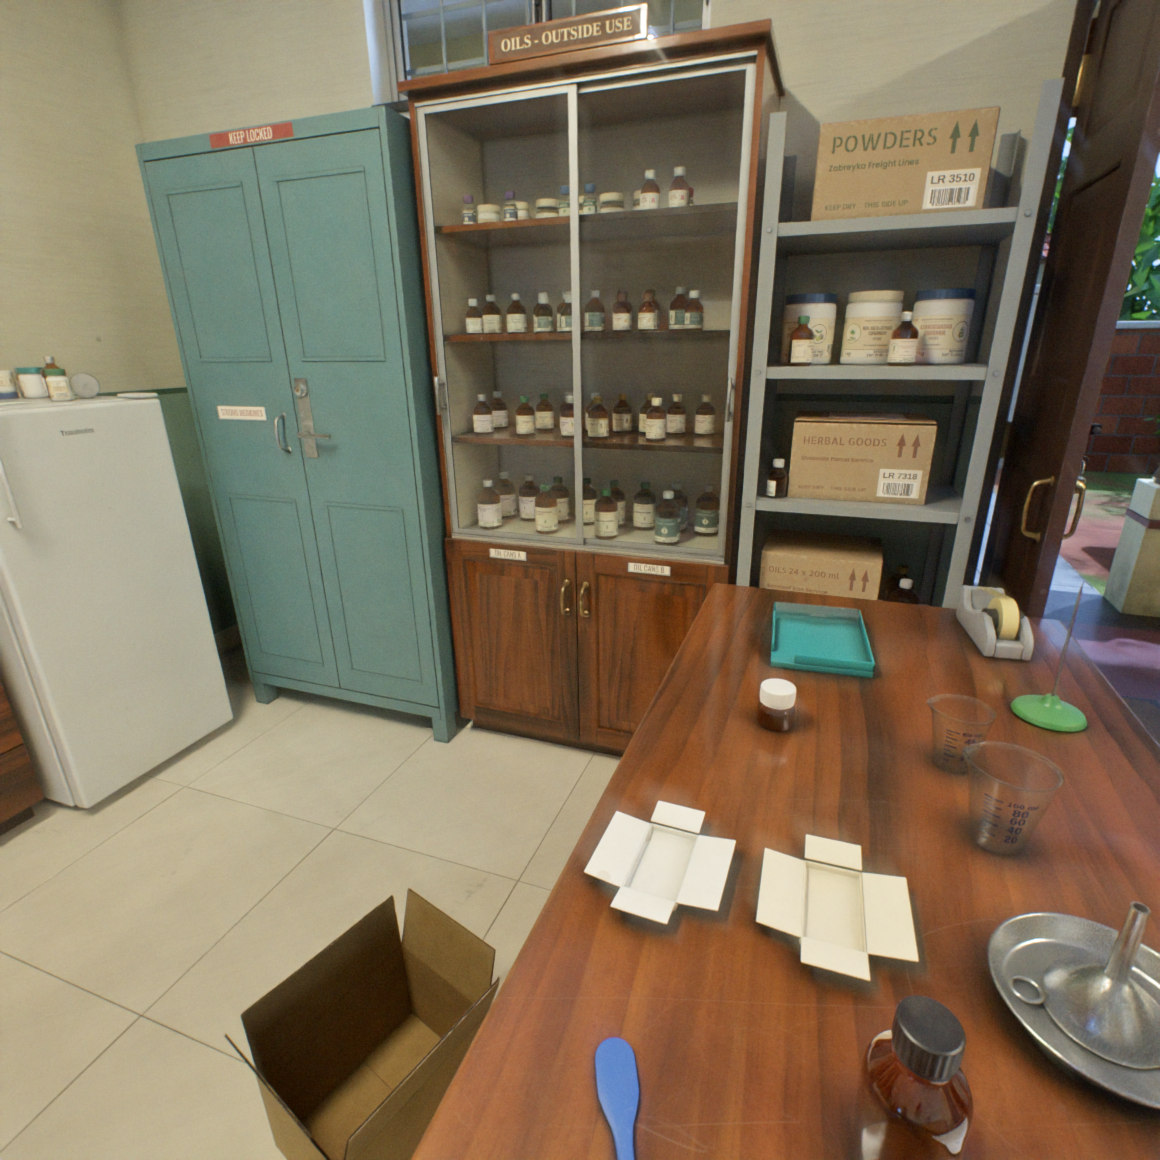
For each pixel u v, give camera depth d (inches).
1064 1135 14.12
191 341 82.84
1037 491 60.24
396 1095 37.56
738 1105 14.72
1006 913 19.60
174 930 62.26
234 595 95.70
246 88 88.19
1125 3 52.62
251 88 87.95
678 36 56.29
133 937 61.57
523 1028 16.41
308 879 68.10
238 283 77.55
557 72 61.42
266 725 96.06
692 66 58.23
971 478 60.94
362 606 87.85
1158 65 44.71
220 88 89.47
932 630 38.90
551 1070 15.45
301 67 84.68
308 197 70.84
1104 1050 15.52
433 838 73.60
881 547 73.36
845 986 17.42
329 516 84.63
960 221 55.01
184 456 107.81
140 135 95.59
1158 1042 15.38
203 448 88.19
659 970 17.90
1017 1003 16.86
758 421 65.68
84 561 72.98
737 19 67.53
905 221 56.28
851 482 67.19
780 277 73.84
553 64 60.26
